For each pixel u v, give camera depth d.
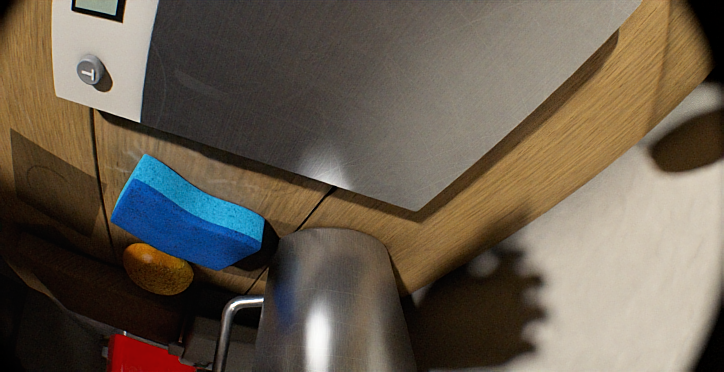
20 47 0.115
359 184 0.176
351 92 0.131
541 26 0.102
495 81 0.124
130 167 0.205
